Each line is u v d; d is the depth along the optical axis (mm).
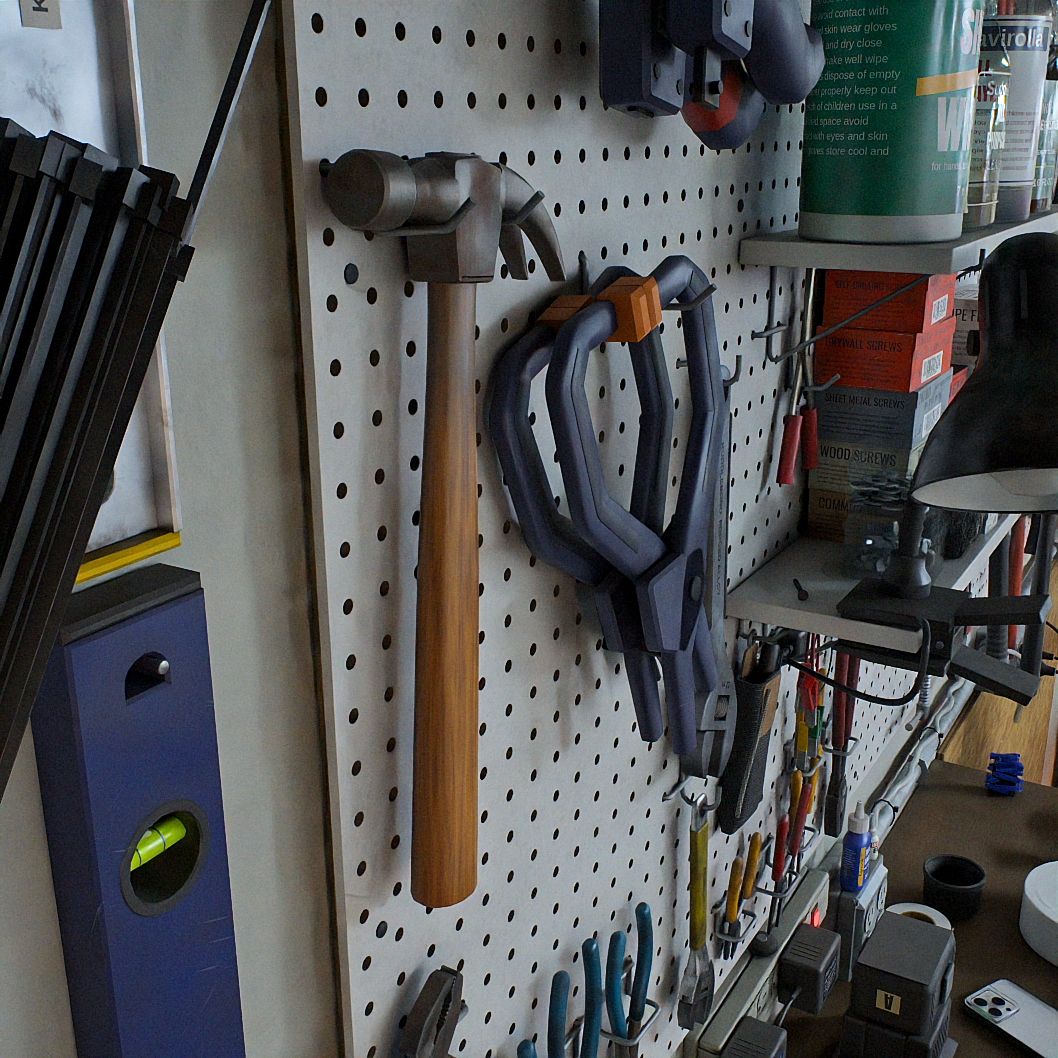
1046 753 3151
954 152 780
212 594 491
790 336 951
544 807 716
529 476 600
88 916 435
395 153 508
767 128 847
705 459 680
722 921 1035
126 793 432
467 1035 679
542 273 622
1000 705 2259
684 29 545
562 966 771
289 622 534
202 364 468
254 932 546
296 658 542
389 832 582
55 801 427
